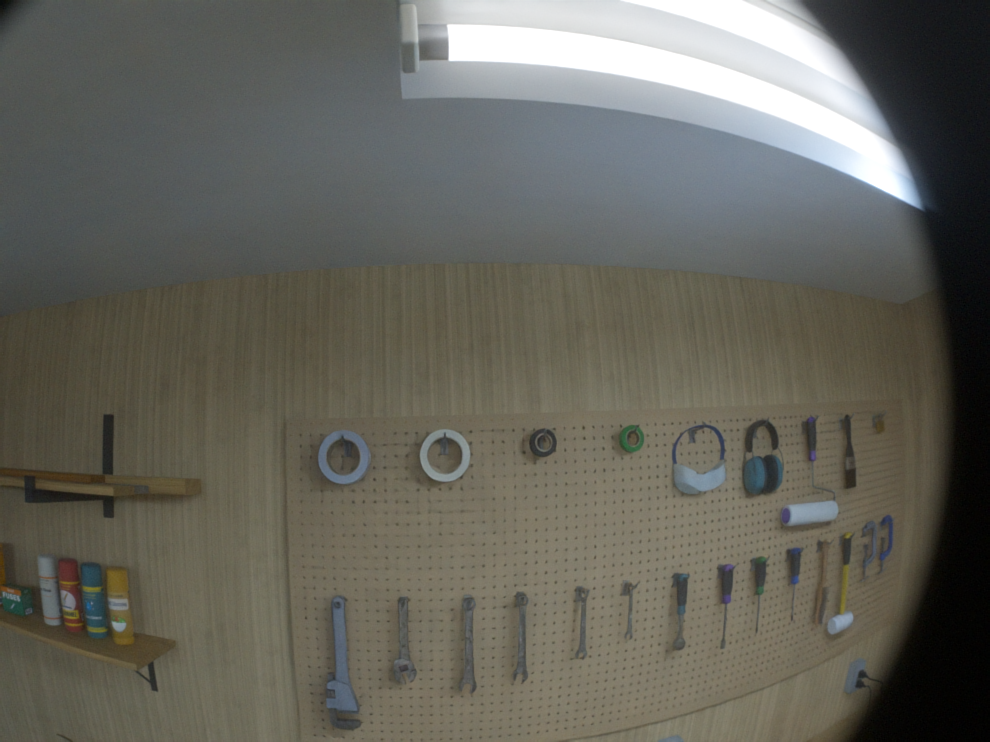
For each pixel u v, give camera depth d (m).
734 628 1.076
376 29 0.491
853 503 1.085
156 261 1.123
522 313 1.232
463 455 1.148
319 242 1.111
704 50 0.262
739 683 1.051
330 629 1.141
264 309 1.266
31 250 0.927
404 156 0.783
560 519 1.146
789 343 1.183
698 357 1.195
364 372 1.233
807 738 1.004
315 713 1.114
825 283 1.147
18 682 1.168
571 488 1.153
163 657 1.168
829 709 1.010
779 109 0.256
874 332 1.165
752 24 0.186
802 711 1.026
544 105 0.632
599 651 1.099
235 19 0.445
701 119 0.323
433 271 1.255
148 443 1.241
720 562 1.104
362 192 0.900
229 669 1.158
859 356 1.161
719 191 0.793
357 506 1.174
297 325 1.256
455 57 0.274
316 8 0.447
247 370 1.249
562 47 0.260
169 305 1.284
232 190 0.851
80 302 1.307
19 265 0.988
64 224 0.852
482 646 1.118
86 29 0.385
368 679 1.121
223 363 1.255
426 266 1.258
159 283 1.268
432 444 1.147
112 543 1.213
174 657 1.167
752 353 1.187
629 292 1.225
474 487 1.166
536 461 1.166
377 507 1.171
